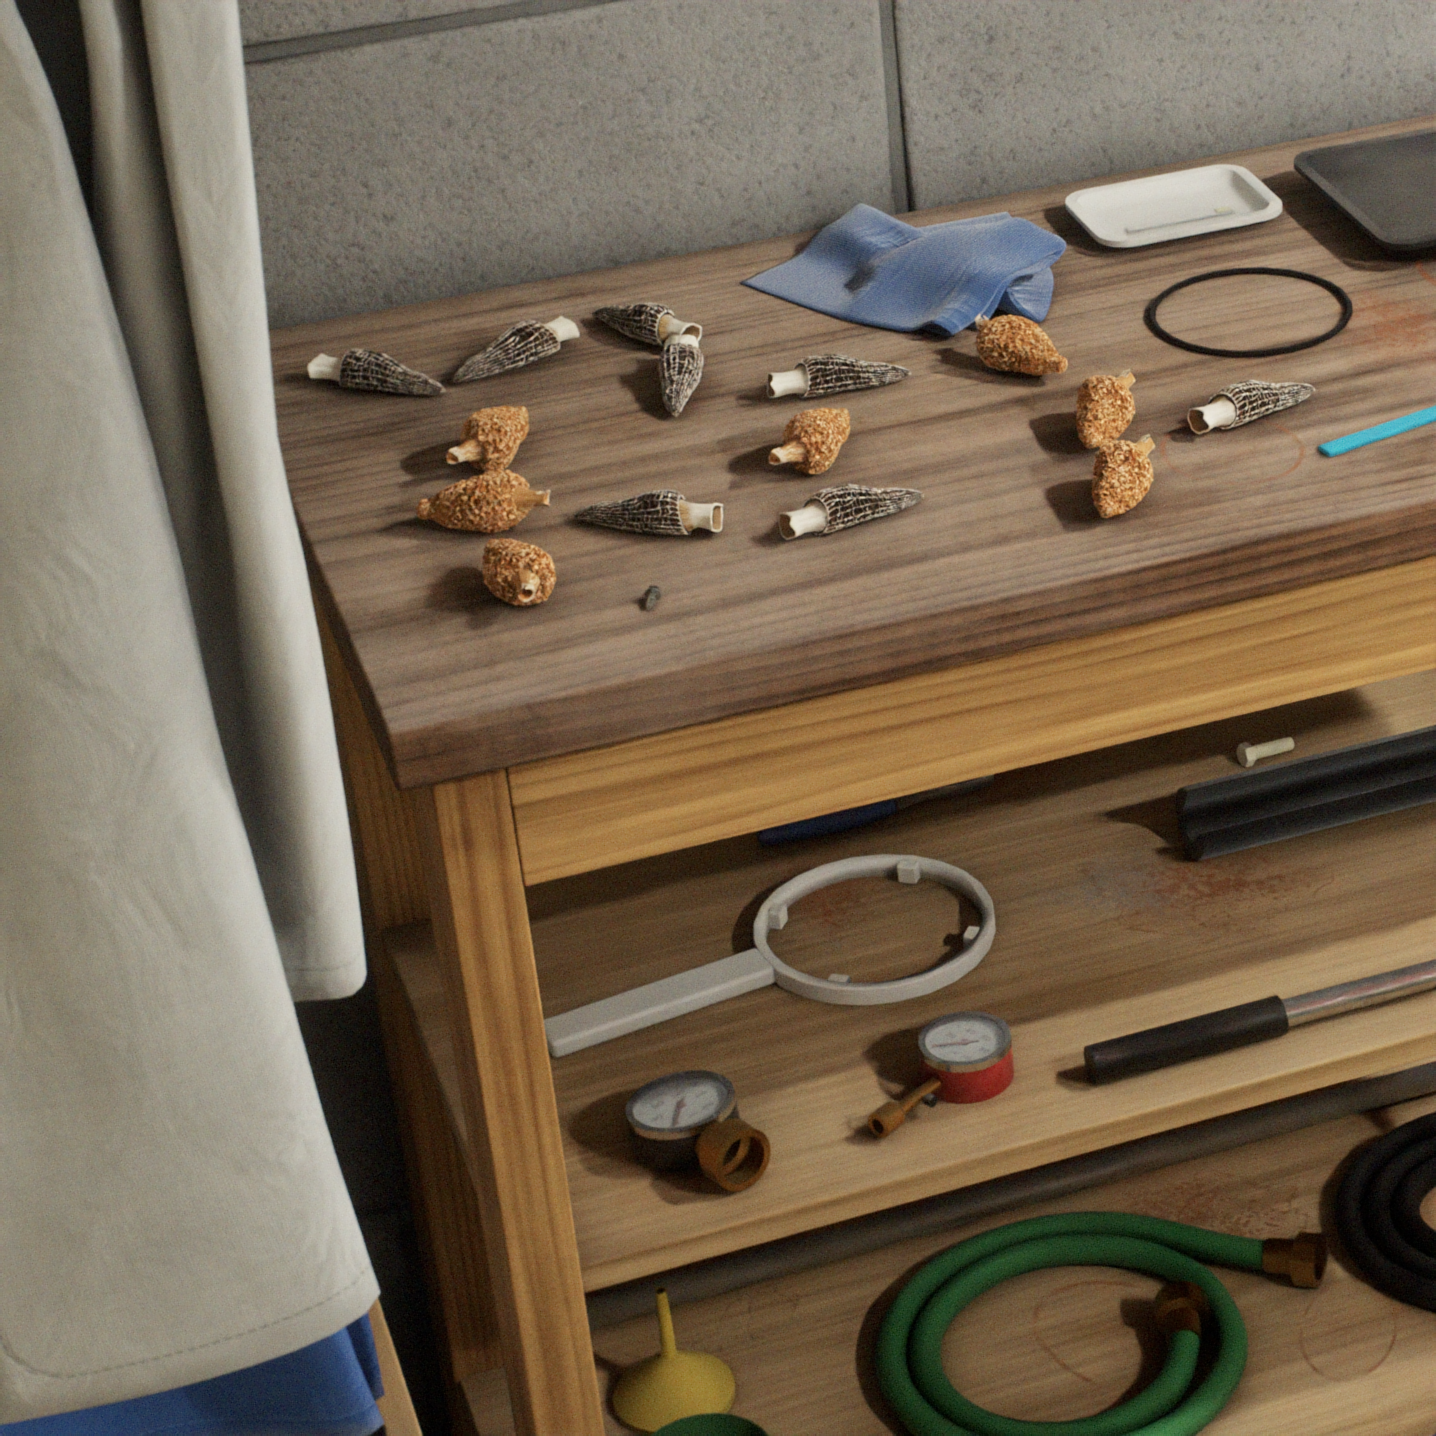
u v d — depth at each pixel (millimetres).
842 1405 2481
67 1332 949
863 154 2331
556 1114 1992
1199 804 2382
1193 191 2361
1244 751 2469
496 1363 2522
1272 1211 2641
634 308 2195
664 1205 2090
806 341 2192
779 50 2278
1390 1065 2210
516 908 1925
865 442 2075
